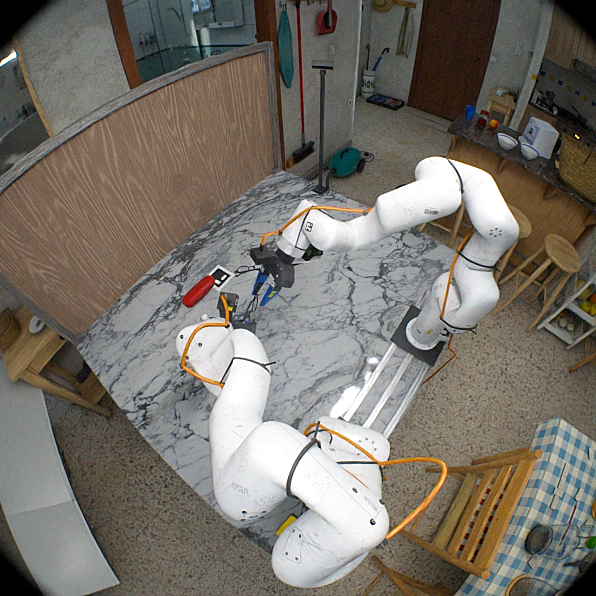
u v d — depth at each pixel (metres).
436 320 0.831
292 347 1.015
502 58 2.403
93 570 0.616
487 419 1.486
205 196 1.272
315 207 0.640
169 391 0.931
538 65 1.700
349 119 2.732
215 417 0.397
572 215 1.468
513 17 1.845
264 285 1.157
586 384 1.516
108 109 0.677
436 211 0.512
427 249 1.246
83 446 1.419
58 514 0.704
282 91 1.786
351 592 1.030
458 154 1.786
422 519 1.223
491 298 0.596
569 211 1.468
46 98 0.704
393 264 1.202
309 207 0.642
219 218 1.377
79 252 0.879
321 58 1.863
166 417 0.882
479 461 1.283
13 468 0.699
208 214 1.352
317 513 0.253
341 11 1.654
